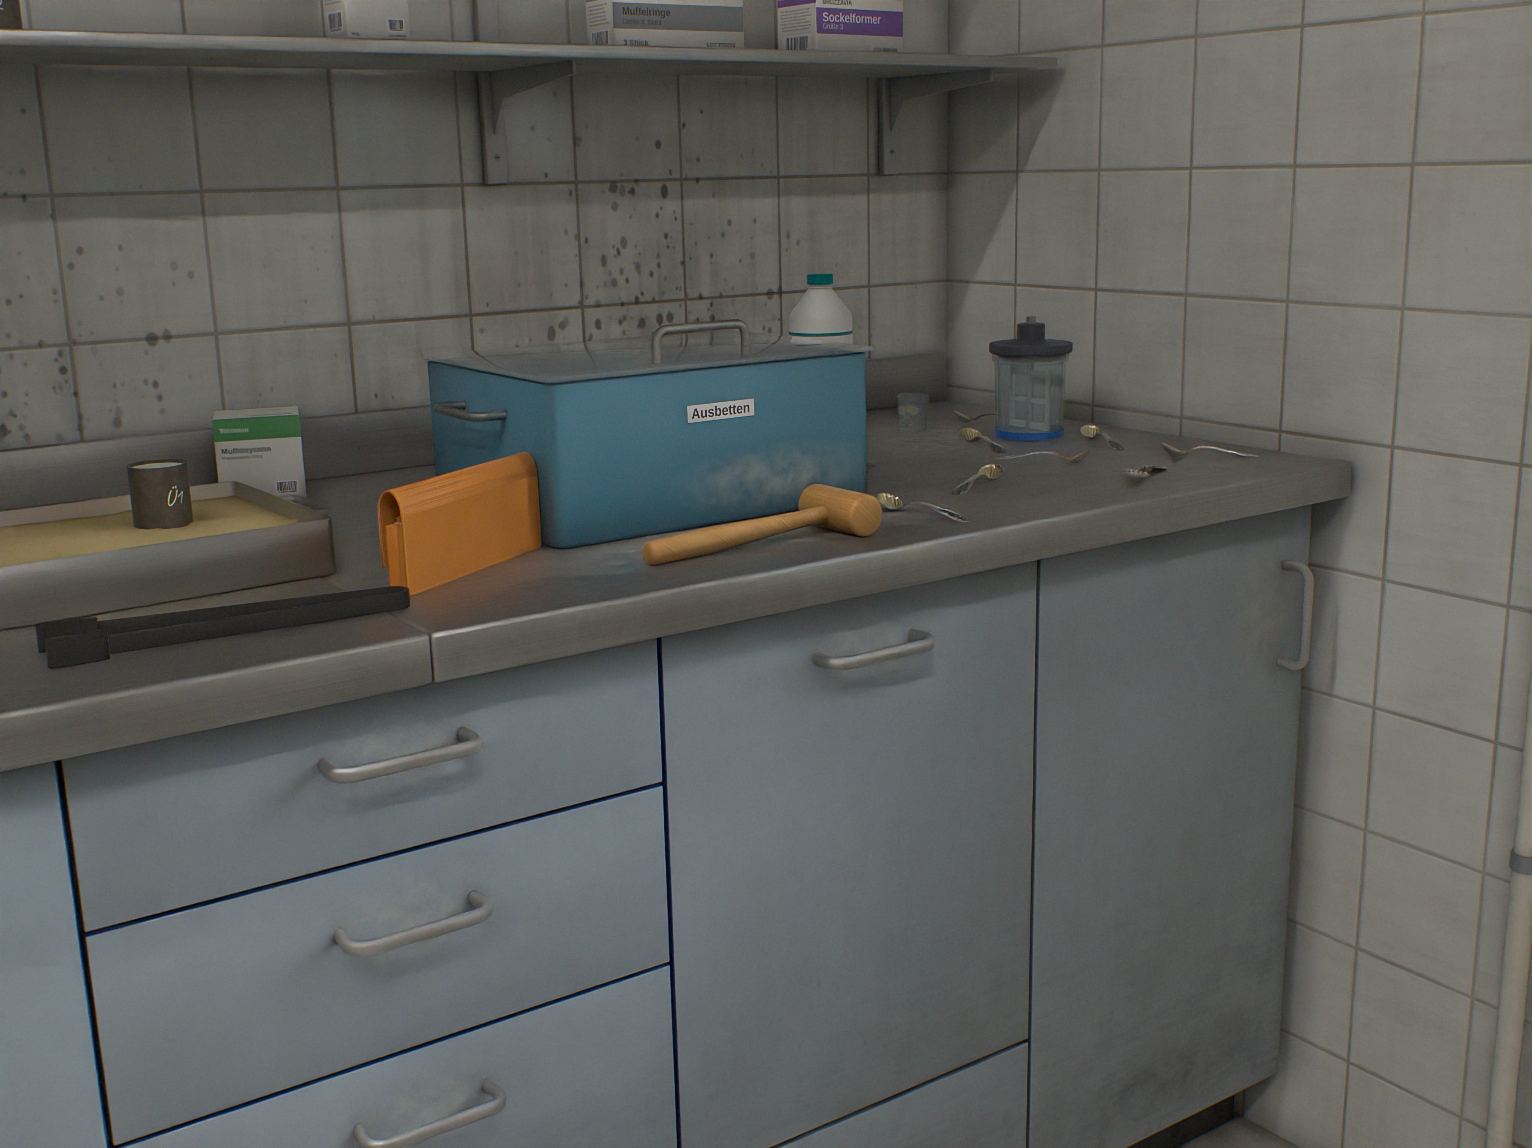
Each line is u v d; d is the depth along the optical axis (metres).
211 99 1.728
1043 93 2.138
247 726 1.193
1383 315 1.778
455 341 1.937
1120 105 2.035
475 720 1.299
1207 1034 1.938
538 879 1.361
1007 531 1.540
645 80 2.015
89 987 1.172
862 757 1.542
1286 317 1.882
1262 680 1.870
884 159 2.229
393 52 1.590
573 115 1.969
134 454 1.736
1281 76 1.836
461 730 1.289
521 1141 1.402
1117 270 2.081
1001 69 2.070
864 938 1.588
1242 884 1.922
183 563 1.324
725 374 1.540
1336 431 1.851
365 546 1.514
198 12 1.704
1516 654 1.712
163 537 1.405
